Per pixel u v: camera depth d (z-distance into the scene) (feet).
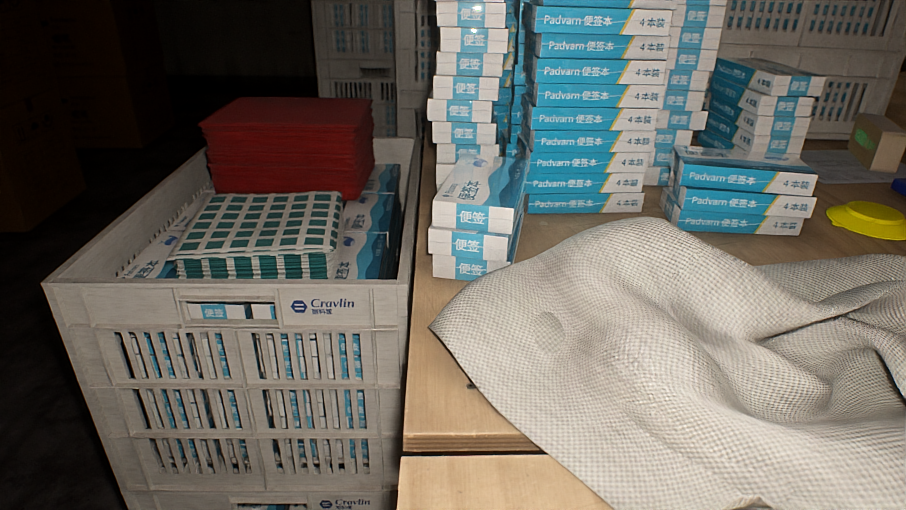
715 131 2.984
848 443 1.033
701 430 1.135
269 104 3.339
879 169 3.049
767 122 2.598
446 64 2.219
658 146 2.700
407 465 1.206
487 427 1.312
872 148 3.072
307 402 2.647
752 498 1.004
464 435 1.294
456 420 1.329
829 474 1.019
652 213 2.459
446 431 1.297
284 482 2.646
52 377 5.019
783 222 2.266
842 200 2.670
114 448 2.488
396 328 2.224
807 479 1.038
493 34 2.149
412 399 1.388
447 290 1.847
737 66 2.769
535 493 1.151
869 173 3.040
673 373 1.180
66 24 9.841
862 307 1.439
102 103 10.507
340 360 2.330
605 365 1.305
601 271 1.448
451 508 1.114
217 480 2.625
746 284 1.320
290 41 15.150
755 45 3.308
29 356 5.268
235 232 2.393
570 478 1.186
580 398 1.362
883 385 1.440
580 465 1.214
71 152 8.604
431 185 2.686
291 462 2.783
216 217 2.514
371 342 2.282
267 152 3.025
